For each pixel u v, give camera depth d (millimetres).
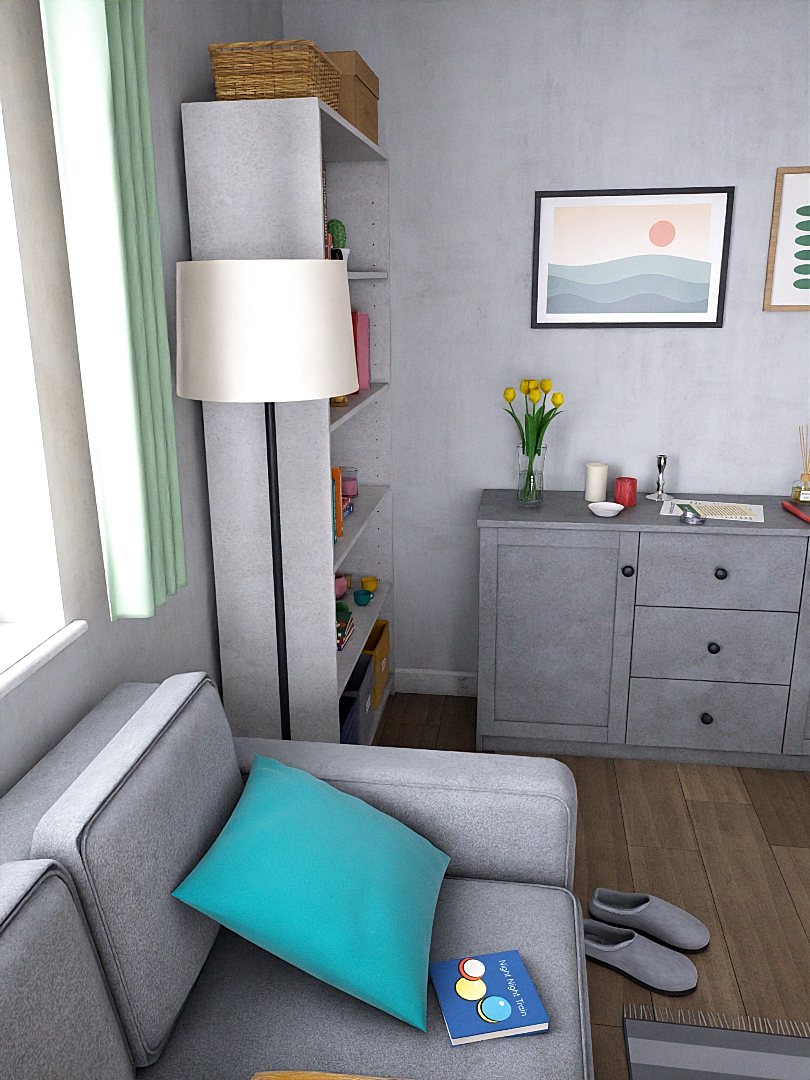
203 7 2147
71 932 1079
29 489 1528
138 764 1333
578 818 2581
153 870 1262
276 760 1661
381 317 2968
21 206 1417
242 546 2242
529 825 1658
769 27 2607
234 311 1674
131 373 1472
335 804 1551
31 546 1558
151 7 1863
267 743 1817
